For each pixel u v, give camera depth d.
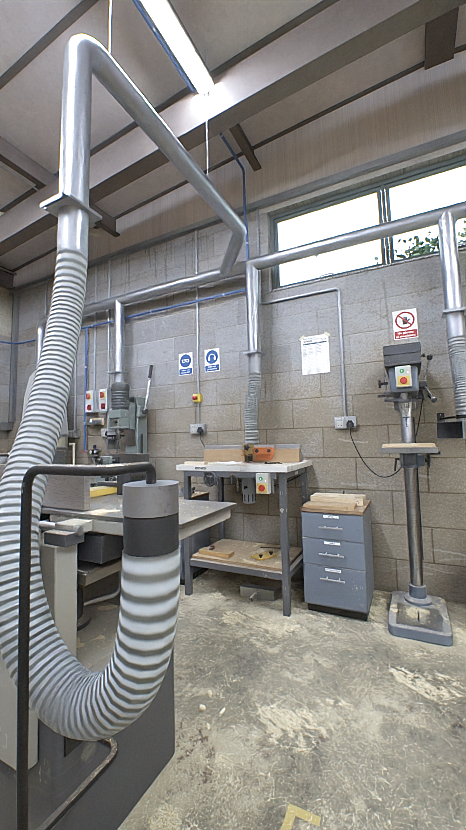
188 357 3.214
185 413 3.191
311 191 2.780
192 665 1.623
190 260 3.285
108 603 1.249
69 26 2.052
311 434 2.657
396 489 2.368
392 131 2.536
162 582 0.569
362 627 1.912
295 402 2.731
